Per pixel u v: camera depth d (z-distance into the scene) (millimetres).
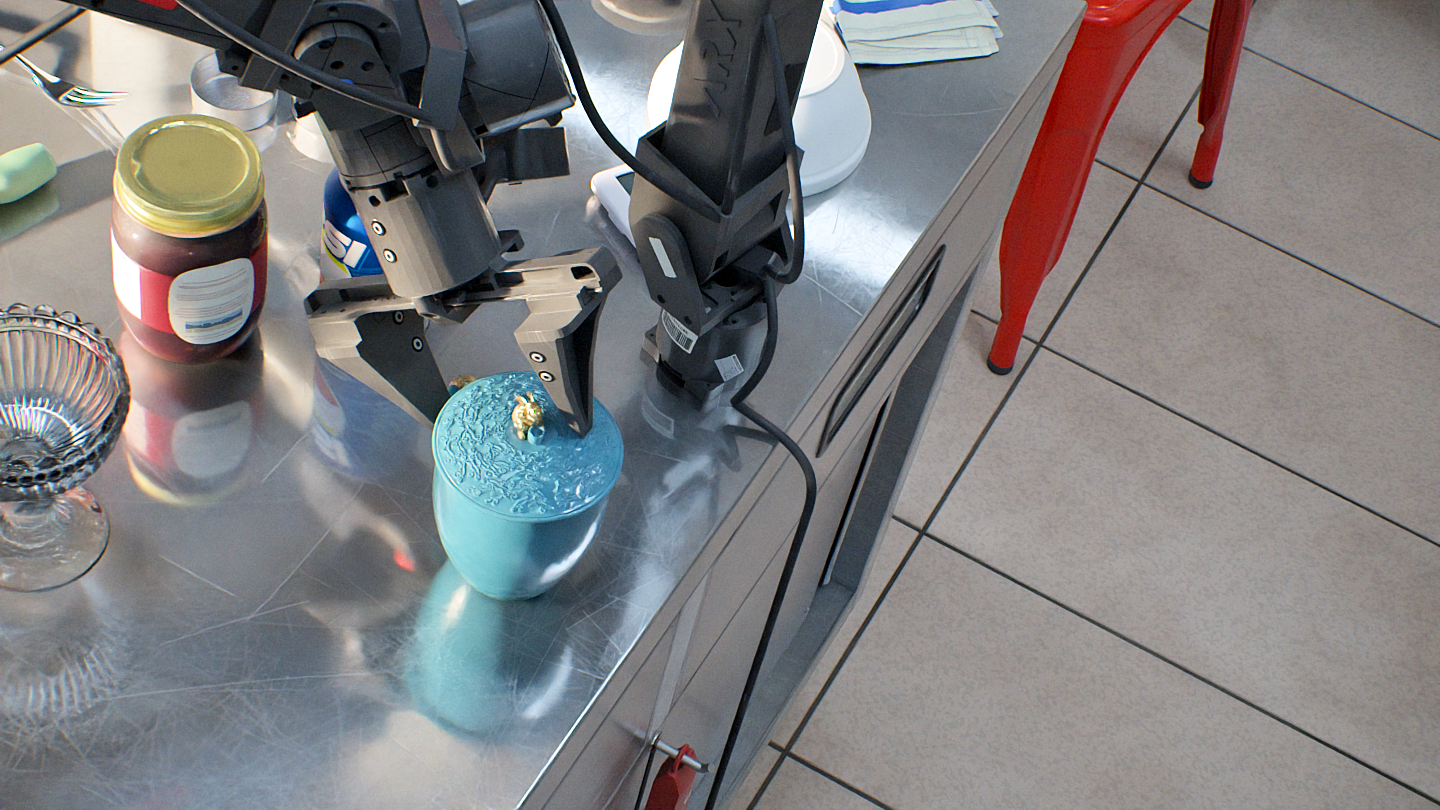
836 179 1452
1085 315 2643
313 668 1183
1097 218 2744
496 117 1080
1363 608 2445
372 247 1236
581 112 1463
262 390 1287
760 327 1307
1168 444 2543
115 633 1177
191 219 1191
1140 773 2273
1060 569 2413
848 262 1419
